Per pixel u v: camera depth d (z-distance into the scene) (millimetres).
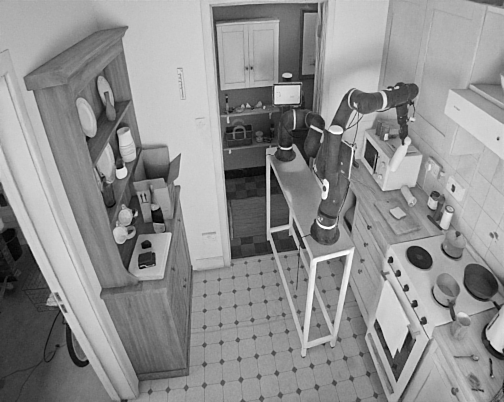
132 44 1971
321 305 2531
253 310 2679
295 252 3192
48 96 1172
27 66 1112
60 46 1390
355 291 2584
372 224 2101
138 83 2104
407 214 2079
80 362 2089
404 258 1799
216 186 2611
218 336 2493
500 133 1129
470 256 1778
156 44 2000
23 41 1081
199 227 2798
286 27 3426
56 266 1412
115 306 1776
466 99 1314
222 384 2192
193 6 1926
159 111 2229
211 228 2825
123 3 1838
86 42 1542
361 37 2191
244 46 3270
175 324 1970
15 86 1012
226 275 2984
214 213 2750
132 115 2123
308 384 2176
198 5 1928
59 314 2615
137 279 1773
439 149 2089
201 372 2261
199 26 1994
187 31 1996
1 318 2538
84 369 2239
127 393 2048
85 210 1464
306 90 3833
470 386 1199
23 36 1080
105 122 1786
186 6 1919
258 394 2134
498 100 1263
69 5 1481
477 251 1768
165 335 1972
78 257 1464
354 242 2561
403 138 1951
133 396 2077
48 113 1205
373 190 2340
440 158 2087
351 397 2085
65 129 1253
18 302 2690
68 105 1207
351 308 2657
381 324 1943
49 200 1241
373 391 2104
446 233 1816
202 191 2621
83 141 1295
